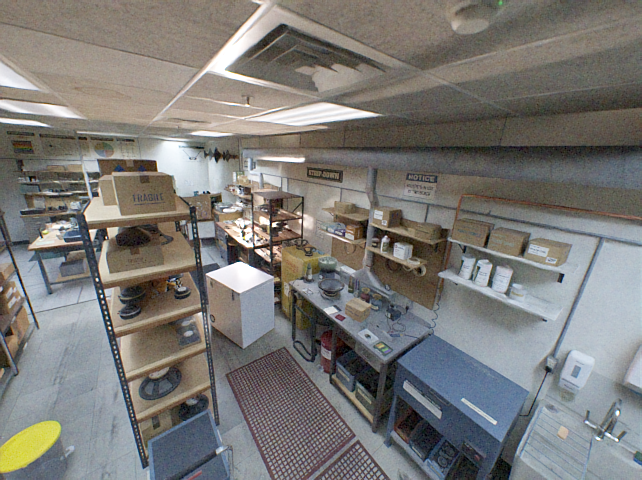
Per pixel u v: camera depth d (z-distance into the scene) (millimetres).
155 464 1726
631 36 595
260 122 2492
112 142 6659
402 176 2401
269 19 599
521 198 1688
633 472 1374
